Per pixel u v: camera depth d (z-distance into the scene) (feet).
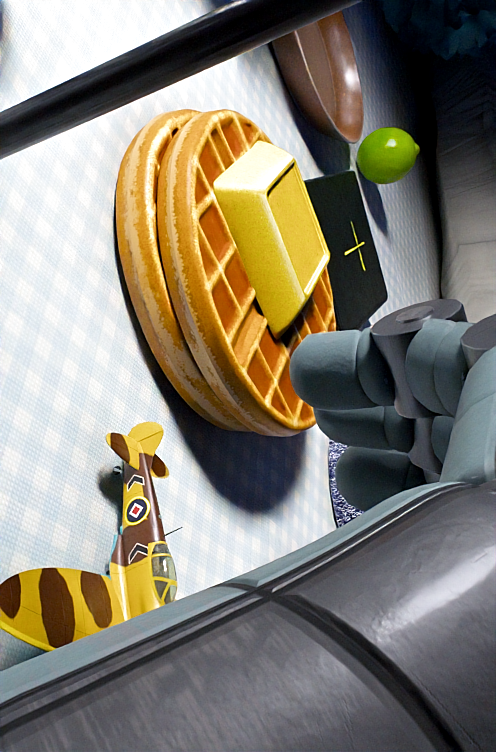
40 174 1.004
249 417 1.177
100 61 1.177
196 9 1.578
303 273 1.277
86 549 0.941
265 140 1.390
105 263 1.097
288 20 0.490
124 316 1.114
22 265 0.937
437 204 3.697
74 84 0.558
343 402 0.418
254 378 1.162
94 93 0.552
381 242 2.605
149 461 0.992
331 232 1.793
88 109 0.562
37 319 0.942
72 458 0.950
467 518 0.176
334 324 1.542
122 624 0.173
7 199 0.934
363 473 0.538
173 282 1.079
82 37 1.148
